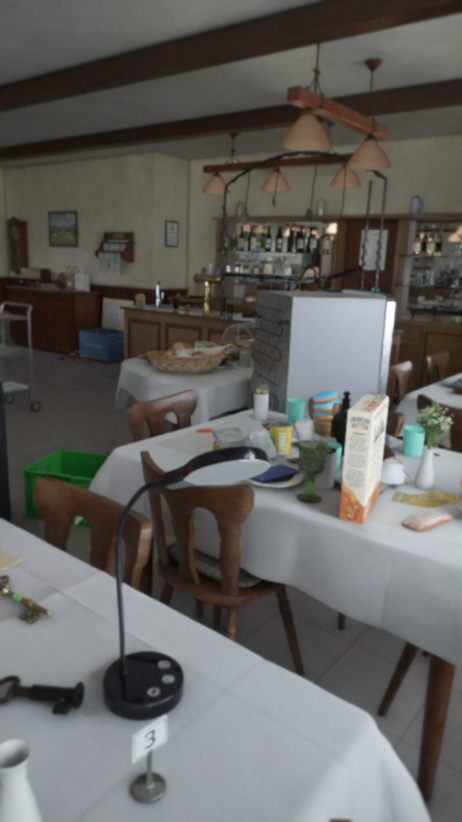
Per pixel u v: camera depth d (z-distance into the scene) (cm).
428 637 138.8
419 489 180.7
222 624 234.8
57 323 833.9
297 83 434.9
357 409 150.1
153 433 258.1
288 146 349.2
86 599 116.2
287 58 382.4
